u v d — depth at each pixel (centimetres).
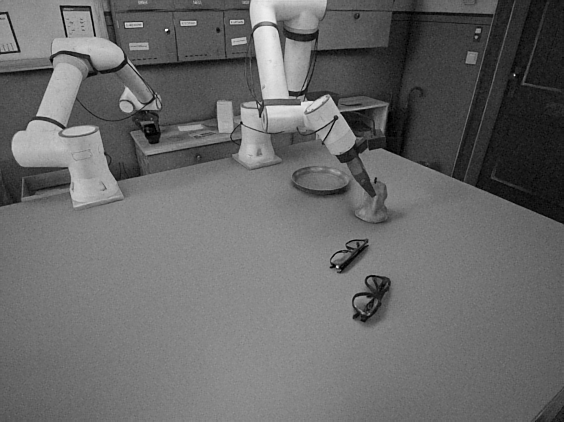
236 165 142.4
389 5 248.3
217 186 125.8
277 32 103.8
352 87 291.2
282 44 244.0
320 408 56.1
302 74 124.1
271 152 142.0
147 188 124.4
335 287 80.8
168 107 224.8
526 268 86.4
